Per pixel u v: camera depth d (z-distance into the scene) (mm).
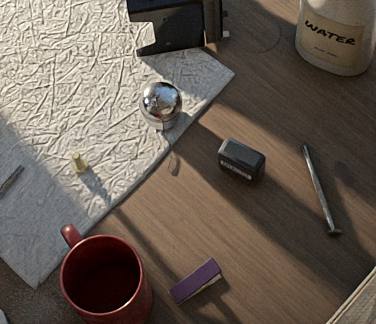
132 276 933
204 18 1022
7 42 1095
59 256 952
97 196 984
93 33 1093
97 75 1063
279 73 1049
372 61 1049
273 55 1062
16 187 996
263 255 939
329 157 991
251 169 935
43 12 1114
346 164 985
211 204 972
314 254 936
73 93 1053
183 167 996
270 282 924
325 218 955
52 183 996
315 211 960
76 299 905
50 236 964
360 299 834
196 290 913
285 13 1091
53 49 1085
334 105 1023
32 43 1092
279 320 903
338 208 960
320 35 987
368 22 942
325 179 978
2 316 917
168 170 996
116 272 936
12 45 1092
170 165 999
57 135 1026
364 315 826
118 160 1005
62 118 1037
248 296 918
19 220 976
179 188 984
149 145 1012
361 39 968
